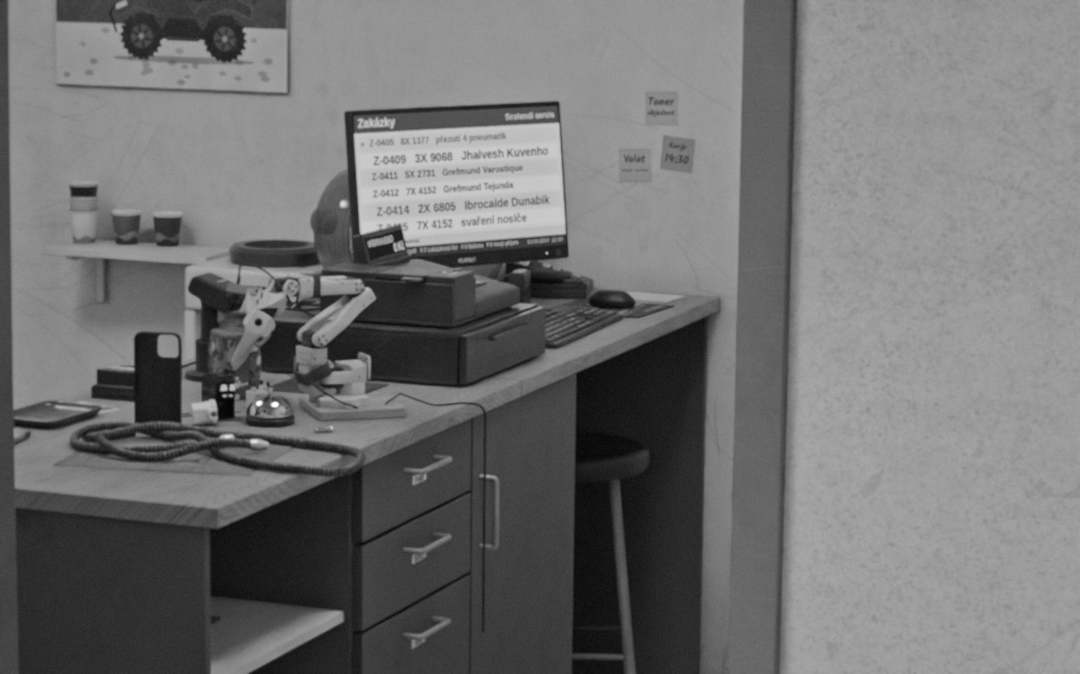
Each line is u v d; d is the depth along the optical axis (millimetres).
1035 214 2735
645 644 6875
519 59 6803
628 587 6869
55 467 4721
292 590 5024
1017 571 2789
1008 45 2721
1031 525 2778
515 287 5812
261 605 5022
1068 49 2702
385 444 5009
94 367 7315
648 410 6790
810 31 2786
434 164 6206
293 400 5339
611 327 6234
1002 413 2773
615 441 6587
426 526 5231
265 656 4722
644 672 6886
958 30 2736
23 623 4611
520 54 6800
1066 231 2727
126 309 7259
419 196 6184
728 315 6712
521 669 5719
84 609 4567
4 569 3344
